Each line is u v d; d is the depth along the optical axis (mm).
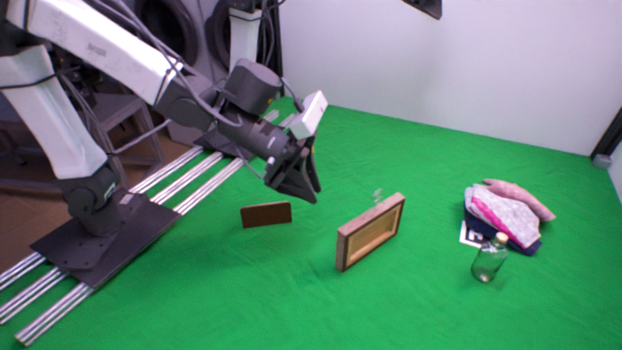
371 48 957
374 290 526
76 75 1529
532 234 580
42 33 372
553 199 706
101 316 495
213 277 551
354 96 1073
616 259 571
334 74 1063
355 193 731
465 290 524
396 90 993
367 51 968
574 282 534
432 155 857
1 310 486
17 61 389
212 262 577
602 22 692
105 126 1494
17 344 462
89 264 533
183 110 427
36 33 372
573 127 825
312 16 988
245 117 462
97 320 490
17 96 420
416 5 614
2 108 1614
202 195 717
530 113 854
